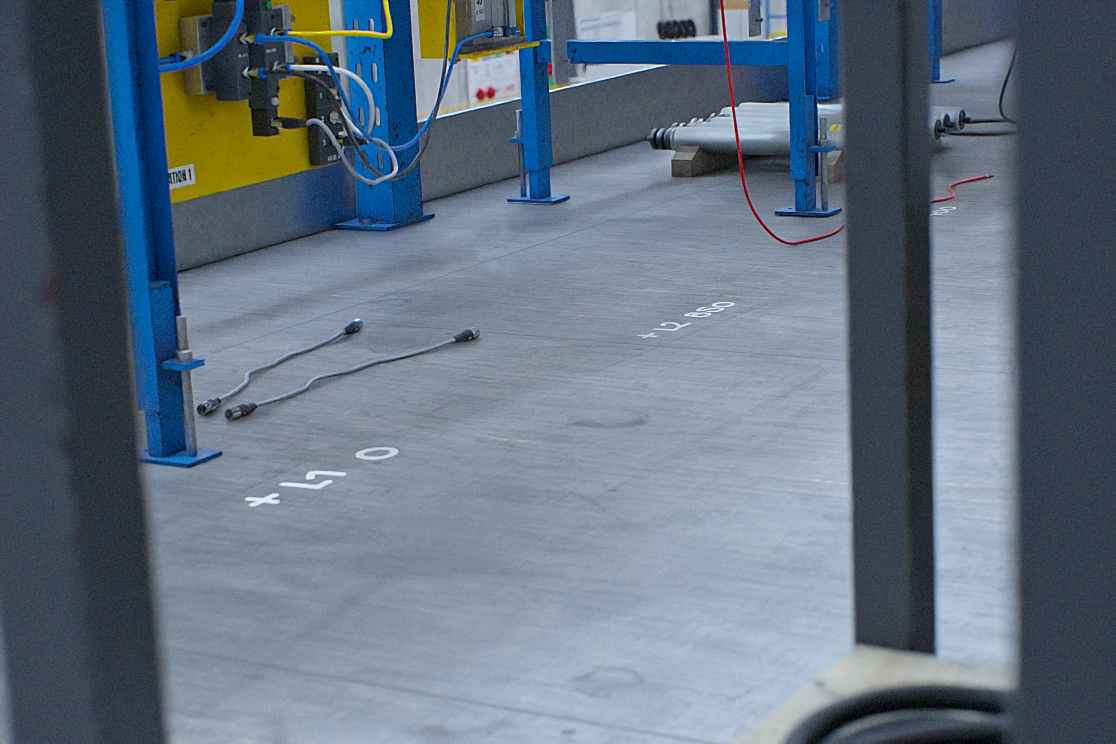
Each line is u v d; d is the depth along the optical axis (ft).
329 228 13.739
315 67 9.262
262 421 9.303
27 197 2.401
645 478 8.235
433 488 8.241
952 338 10.154
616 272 12.002
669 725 5.987
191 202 12.662
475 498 8.093
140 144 8.626
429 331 10.814
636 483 8.179
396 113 13.572
